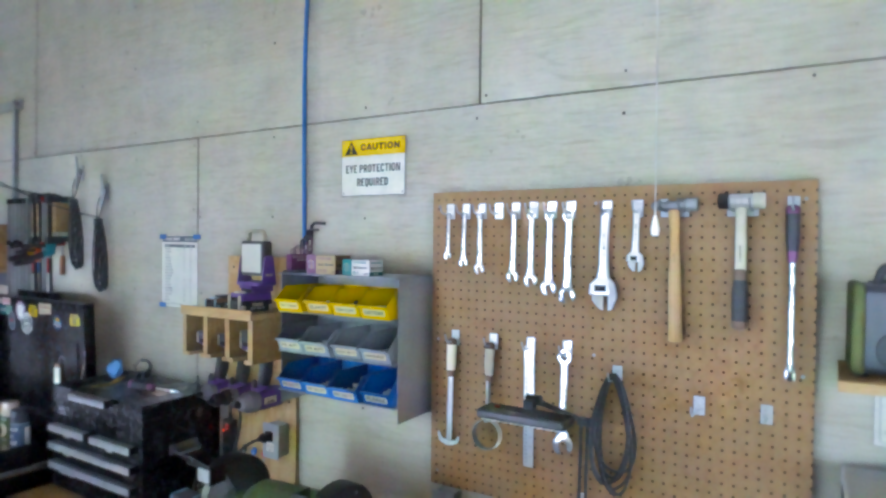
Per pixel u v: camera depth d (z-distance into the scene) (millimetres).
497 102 1771
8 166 3224
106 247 2718
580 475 1568
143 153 2616
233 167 2328
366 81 2000
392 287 1921
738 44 1436
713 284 1446
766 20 1406
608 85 1595
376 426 1988
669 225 1466
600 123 1606
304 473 2151
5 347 2977
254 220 2271
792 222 1333
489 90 1771
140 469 2066
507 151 1744
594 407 1541
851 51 1322
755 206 1362
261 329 2011
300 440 2160
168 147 2528
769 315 1385
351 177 2031
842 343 1335
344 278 2044
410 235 1915
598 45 1607
